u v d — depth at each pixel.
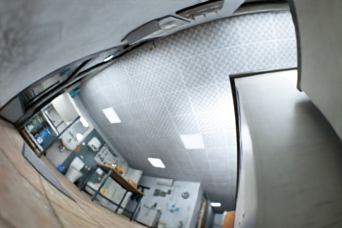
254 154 0.273
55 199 0.279
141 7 0.369
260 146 0.283
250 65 1.828
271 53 1.574
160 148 3.959
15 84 0.215
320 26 0.120
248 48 1.685
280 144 0.255
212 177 4.173
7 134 0.254
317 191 0.110
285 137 0.262
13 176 0.110
